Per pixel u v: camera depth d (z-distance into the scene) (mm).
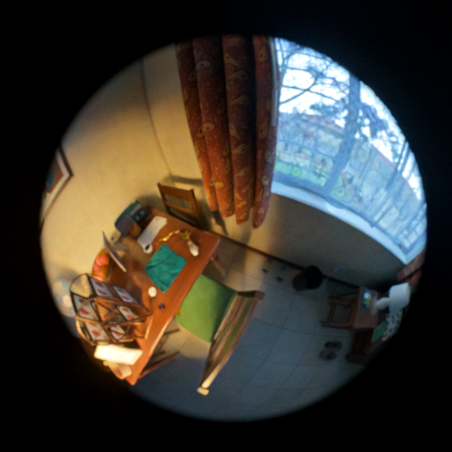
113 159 380
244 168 386
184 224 627
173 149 661
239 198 495
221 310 584
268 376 415
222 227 1235
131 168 547
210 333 492
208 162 460
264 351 635
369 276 546
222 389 316
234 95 171
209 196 636
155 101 321
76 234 238
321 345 518
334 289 888
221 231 1323
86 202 290
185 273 458
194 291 659
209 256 508
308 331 681
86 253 326
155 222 652
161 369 394
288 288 1012
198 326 516
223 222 1143
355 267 619
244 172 399
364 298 362
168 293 400
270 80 106
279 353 593
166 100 322
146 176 700
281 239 903
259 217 560
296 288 966
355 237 469
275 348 639
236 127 257
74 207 199
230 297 635
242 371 496
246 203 545
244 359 595
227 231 1251
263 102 171
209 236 569
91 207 339
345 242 548
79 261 254
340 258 672
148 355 189
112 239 500
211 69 102
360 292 422
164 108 375
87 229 331
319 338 586
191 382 350
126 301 233
